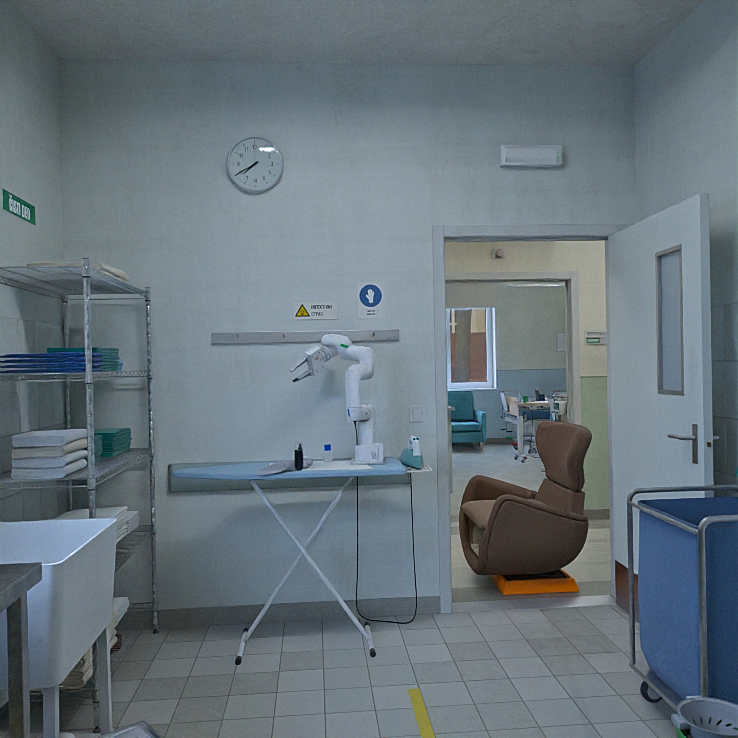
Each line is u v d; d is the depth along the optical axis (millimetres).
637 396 3493
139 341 3621
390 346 3731
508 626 3563
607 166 3824
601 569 4494
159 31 3318
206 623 3653
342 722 2644
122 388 3616
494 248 5758
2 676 1839
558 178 3801
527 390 11467
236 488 3648
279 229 3677
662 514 2530
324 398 3703
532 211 3791
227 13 3162
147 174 3619
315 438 3701
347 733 2564
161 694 2903
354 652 3281
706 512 2794
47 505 3284
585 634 3439
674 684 2511
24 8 3086
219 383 3657
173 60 3625
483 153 3766
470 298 11358
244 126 3658
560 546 3938
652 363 3319
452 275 5723
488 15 3231
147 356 3560
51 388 3365
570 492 4082
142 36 3364
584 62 3764
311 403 3698
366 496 3726
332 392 3707
